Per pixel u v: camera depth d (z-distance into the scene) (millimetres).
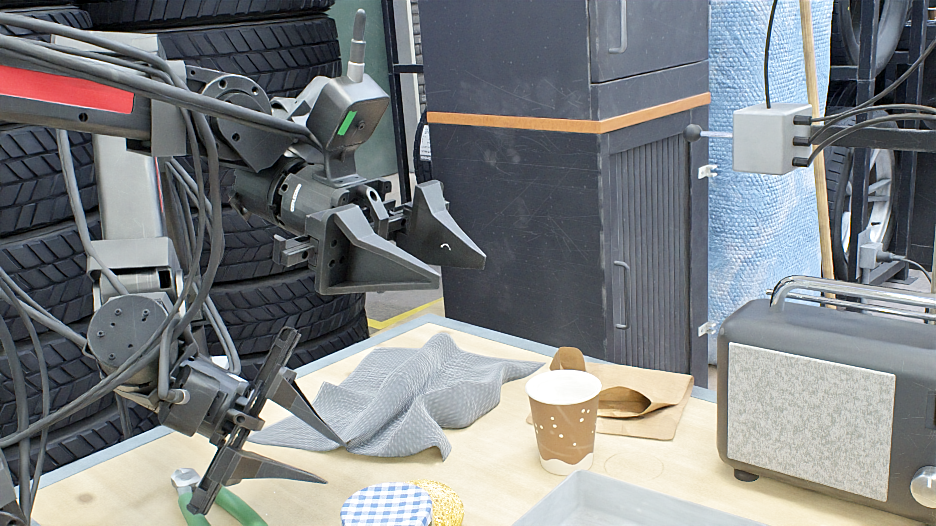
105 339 697
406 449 874
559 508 745
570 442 817
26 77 546
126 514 824
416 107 5739
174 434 972
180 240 1004
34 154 1688
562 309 1929
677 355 2120
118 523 811
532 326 2004
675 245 2037
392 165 5876
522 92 1846
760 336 740
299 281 2176
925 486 667
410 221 673
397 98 4254
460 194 2052
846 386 700
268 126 609
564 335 1945
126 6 1921
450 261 651
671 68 1895
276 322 2156
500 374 1001
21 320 1701
